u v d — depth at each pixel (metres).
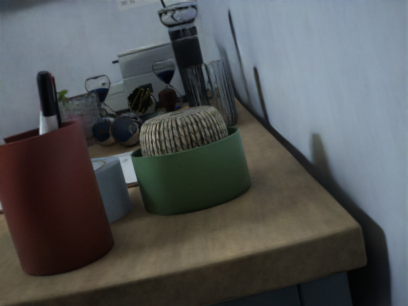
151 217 0.463
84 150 0.389
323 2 0.357
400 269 0.323
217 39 1.664
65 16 2.554
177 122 0.452
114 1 2.549
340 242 0.339
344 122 0.383
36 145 0.359
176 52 1.040
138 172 0.468
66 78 2.605
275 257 0.339
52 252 0.370
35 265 0.375
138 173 0.468
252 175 0.523
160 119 0.465
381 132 0.304
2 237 0.506
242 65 1.058
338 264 0.342
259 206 0.424
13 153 0.358
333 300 0.367
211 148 0.445
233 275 0.341
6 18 2.545
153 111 1.219
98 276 0.354
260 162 0.568
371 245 0.384
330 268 0.342
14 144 0.357
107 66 2.601
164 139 0.453
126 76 1.361
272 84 0.706
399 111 0.266
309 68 0.457
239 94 1.321
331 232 0.339
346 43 0.330
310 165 0.567
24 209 0.366
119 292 0.340
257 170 0.538
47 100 0.360
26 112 2.626
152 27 2.576
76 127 0.383
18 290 0.358
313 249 0.339
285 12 0.498
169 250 0.374
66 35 2.569
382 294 0.379
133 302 0.342
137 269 0.352
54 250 0.370
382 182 0.324
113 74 2.609
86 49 2.584
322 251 0.340
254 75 0.891
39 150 0.360
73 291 0.341
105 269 0.365
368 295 0.426
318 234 0.340
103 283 0.342
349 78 0.343
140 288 0.340
